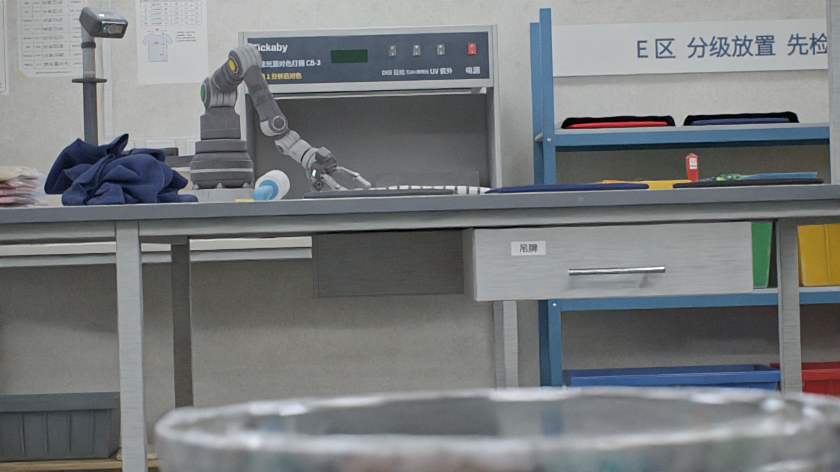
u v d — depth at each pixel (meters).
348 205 3.724
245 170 4.541
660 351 6.389
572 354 6.384
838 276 6.024
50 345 6.351
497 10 6.387
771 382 6.002
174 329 4.743
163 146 6.319
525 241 3.772
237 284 6.364
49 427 5.922
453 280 4.327
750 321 6.396
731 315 6.395
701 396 1.428
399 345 6.373
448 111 6.283
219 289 6.363
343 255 4.323
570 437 1.152
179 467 1.213
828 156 6.405
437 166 6.281
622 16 6.395
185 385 4.743
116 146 3.965
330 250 4.322
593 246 3.775
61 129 6.357
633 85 6.394
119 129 6.360
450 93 6.382
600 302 5.986
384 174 6.242
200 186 4.538
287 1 6.374
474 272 3.798
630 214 3.766
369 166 6.276
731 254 3.780
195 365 6.360
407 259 4.325
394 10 6.381
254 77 4.387
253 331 6.364
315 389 6.367
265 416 1.367
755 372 5.985
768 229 6.009
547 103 5.983
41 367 6.350
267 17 6.372
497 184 5.888
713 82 6.399
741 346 6.395
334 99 6.276
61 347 6.352
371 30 5.883
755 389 6.003
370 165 6.276
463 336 6.377
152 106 6.363
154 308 6.358
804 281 6.026
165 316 6.359
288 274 6.368
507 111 6.385
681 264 3.778
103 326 6.355
